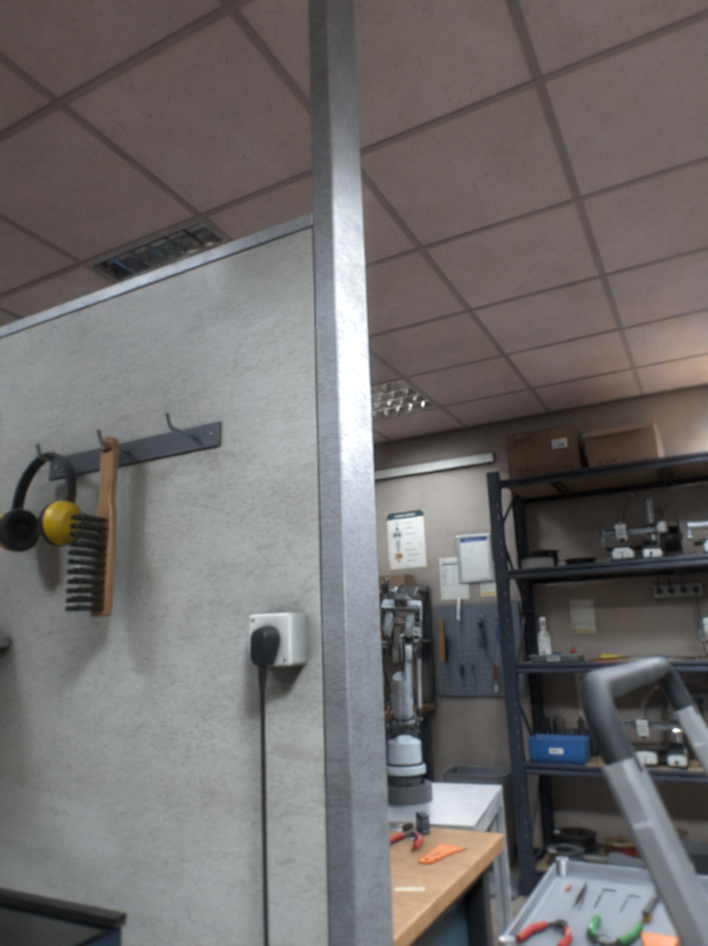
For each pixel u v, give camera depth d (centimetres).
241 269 113.2
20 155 208.2
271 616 91.8
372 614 97.7
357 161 117.5
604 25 170.8
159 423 115.1
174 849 96.7
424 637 471.5
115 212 237.0
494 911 336.1
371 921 85.2
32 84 182.0
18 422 133.4
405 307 312.2
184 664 102.4
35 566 122.7
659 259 279.3
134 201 231.5
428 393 422.5
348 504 96.0
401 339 345.2
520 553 456.7
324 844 86.3
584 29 171.7
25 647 119.7
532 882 354.5
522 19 168.0
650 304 317.5
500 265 279.6
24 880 108.9
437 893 117.0
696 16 168.9
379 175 223.0
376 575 100.7
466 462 483.7
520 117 200.1
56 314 134.1
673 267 285.9
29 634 119.8
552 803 410.9
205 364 112.7
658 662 73.6
